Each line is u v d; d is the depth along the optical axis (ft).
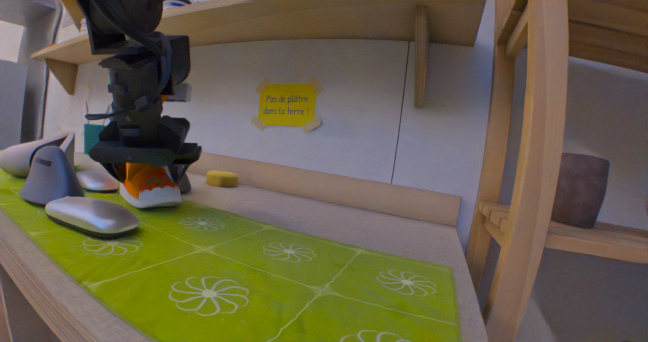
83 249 0.692
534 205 0.863
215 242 0.973
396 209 1.942
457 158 1.842
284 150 2.310
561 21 0.788
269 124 2.344
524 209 0.877
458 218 1.850
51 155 0.969
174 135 1.138
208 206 1.450
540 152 0.850
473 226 1.717
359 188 2.033
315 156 2.216
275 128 2.334
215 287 0.669
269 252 0.967
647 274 1.324
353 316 0.633
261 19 1.895
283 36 2.195
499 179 1.647
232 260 0.850
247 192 2.044
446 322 0.631
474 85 1.776
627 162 1.391
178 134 1.142
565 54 0.794
